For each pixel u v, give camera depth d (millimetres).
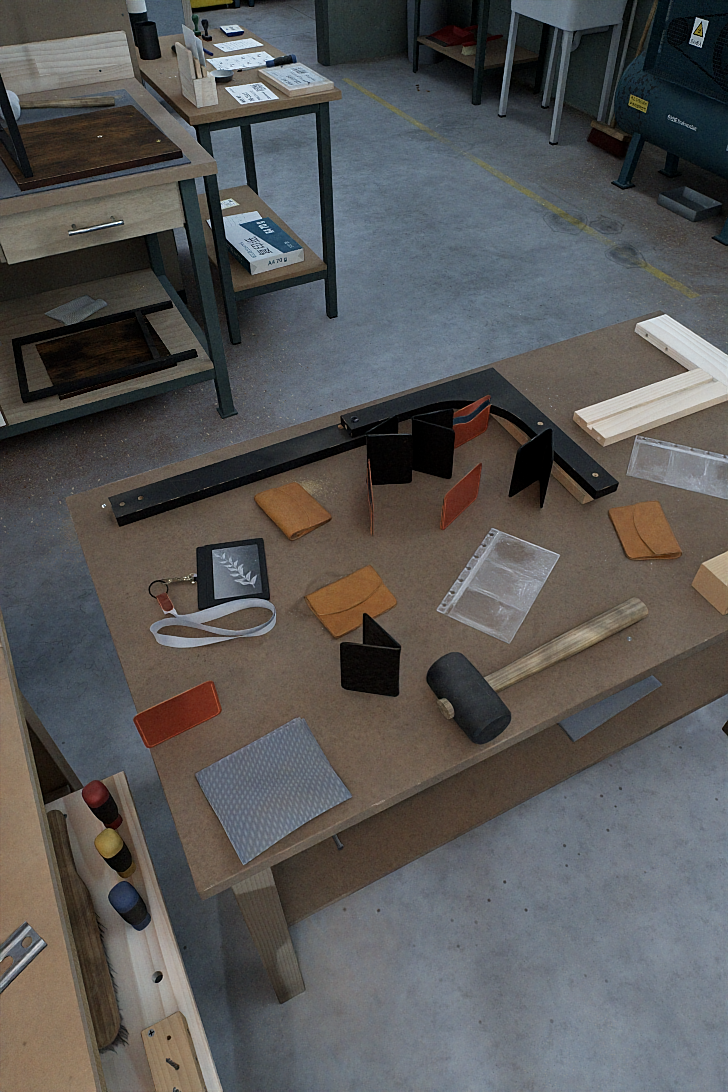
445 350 2711
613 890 1440
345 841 1290
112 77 2311
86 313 2476
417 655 951
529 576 1038
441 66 5040
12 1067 660
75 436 2399
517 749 1404
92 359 2300
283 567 1055
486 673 932
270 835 778
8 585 1978
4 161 1821
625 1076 1241
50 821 957
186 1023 849
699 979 1336
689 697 1475
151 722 835
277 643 966
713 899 1427
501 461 1203
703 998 1316
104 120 2010
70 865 922
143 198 1874
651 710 1457
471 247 3254
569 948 1372
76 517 1127
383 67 5039
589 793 1572
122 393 2231
